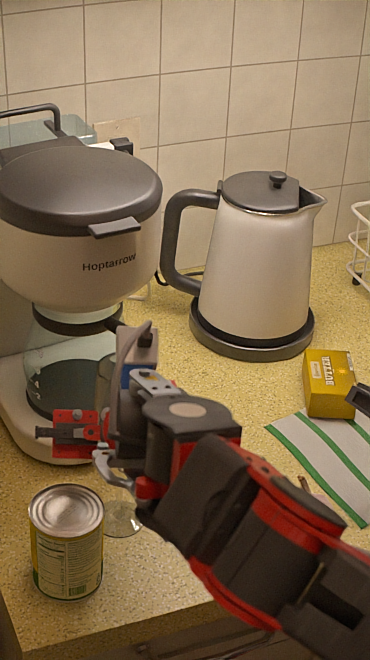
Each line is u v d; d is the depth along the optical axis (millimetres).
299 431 1135
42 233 905
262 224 1125
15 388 1165
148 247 945
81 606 965
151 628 962
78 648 951
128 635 960
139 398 702
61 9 1093
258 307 1197
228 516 591
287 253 1149
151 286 1391
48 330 1043
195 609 961
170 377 1229
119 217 894
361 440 1117
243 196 1133
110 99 1195
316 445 1116
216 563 575
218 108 1242
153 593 971
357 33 1206
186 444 631
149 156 1270
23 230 915
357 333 1279
